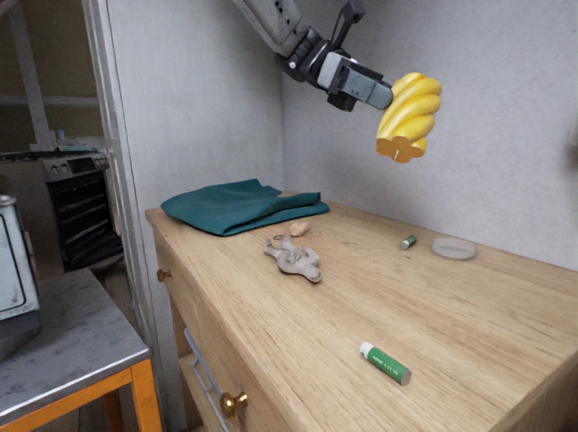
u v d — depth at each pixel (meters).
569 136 0.476
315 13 0.915
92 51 1.531
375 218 0.790
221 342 0.463
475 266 0.512
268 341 0.339
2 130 4.002
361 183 0.865
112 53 0.847
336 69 0.473
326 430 0.238
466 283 0.457
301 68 0.538
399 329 0.355
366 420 0.245
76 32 3.277
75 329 0.524
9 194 0.395
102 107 1.547
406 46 0.684
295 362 0.308
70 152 2.443
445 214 0.668
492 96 0.556
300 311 0.393
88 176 2.478
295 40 0.519
